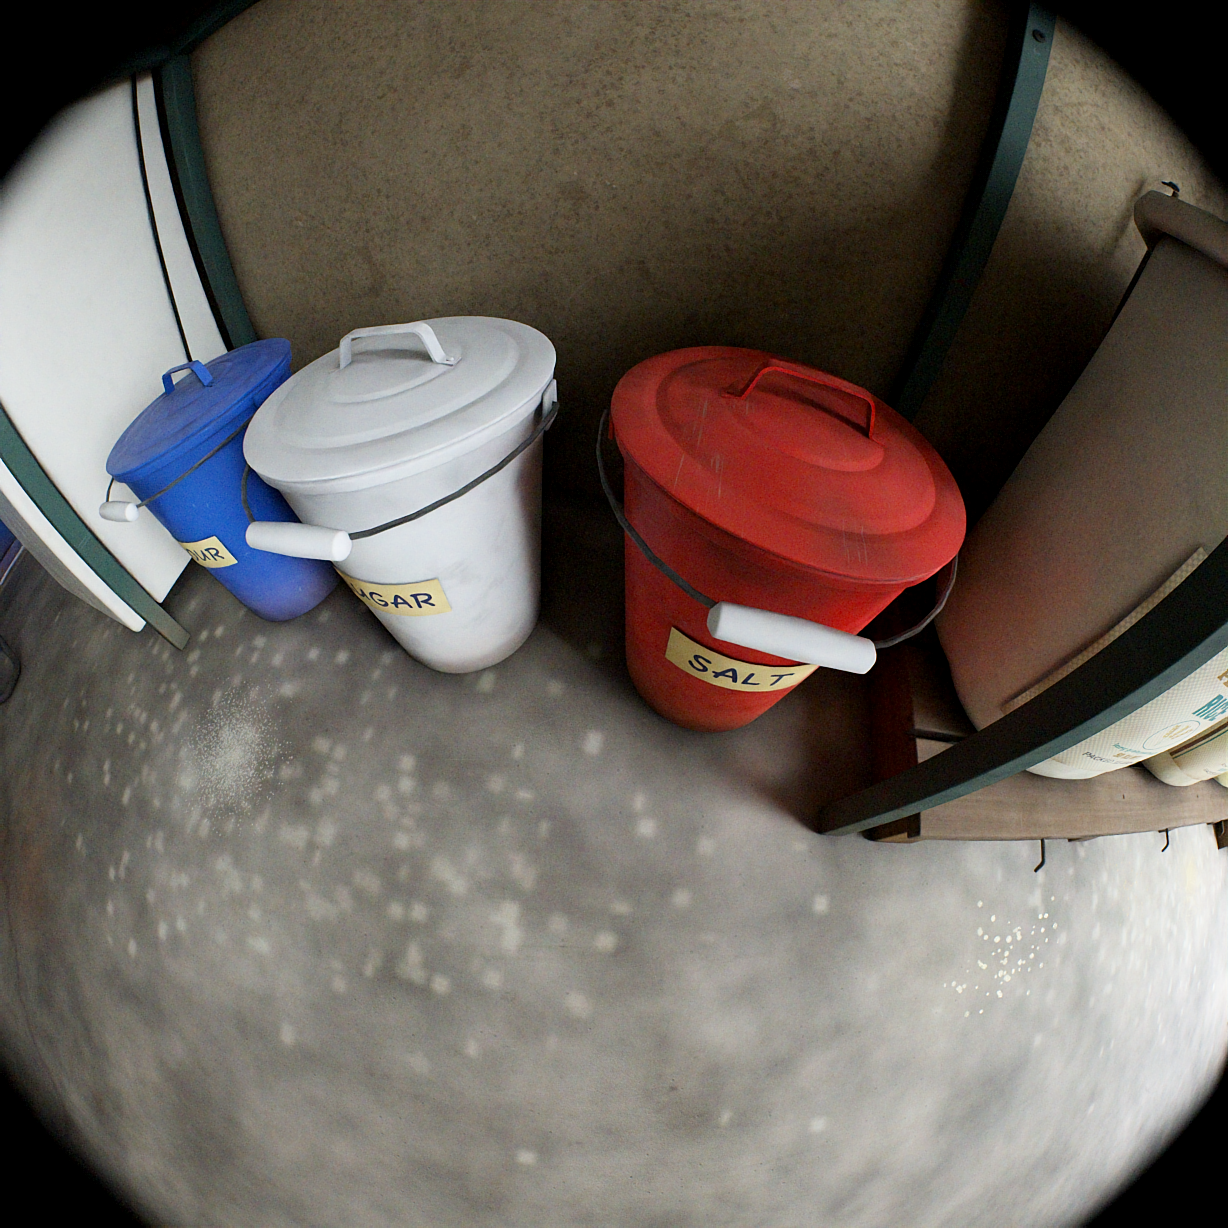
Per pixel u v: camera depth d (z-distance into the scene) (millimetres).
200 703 436
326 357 303
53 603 492
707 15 123
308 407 243
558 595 558
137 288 248
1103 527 183
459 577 341
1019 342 286
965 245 220
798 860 397
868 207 248
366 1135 204
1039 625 257
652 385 266
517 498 329
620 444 242
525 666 503
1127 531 163
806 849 403
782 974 333
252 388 289
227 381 291
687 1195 194
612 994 324
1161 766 286
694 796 433
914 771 281
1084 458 196
